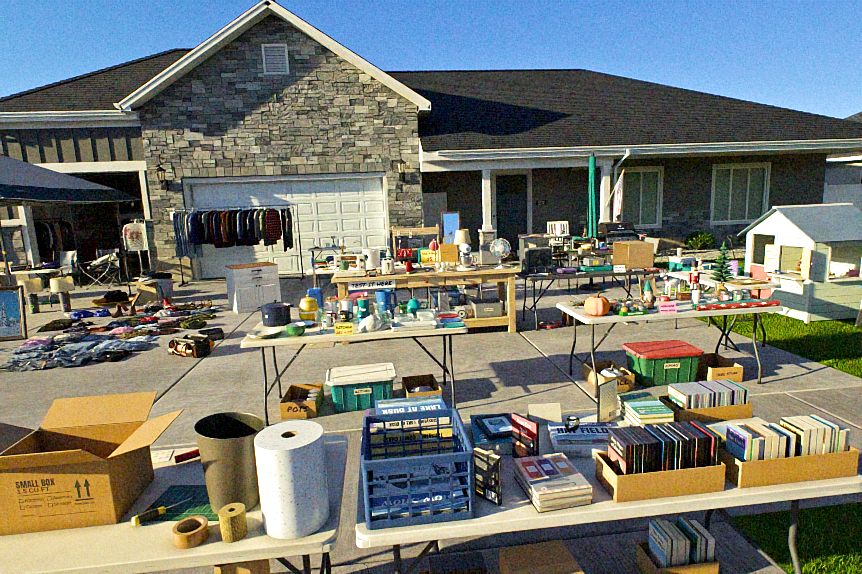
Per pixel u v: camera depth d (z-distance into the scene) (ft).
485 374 17.247
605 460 6.247
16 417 15.139
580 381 16.255
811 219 22.341
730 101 53.018
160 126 40.383
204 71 40.109
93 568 5.050
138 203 63.311
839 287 21.938
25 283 30.521
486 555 8.502
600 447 6.727
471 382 16.547
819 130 46.083
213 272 43.770
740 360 17.643
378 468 5.313
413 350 20.351
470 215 50.229
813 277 21.700
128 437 6.534
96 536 5.508
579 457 6.765
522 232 51.311
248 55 40.248
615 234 37.446
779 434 6.043
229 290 29.763
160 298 32.425
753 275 24.970
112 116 39.388
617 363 17.835
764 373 16.320
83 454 5.270
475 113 48.298
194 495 6.210
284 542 5.288
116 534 5.528
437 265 22.019
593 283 34.010
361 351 20.495
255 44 40.195
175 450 7.412
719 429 7.214
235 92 40.592
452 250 28.516
